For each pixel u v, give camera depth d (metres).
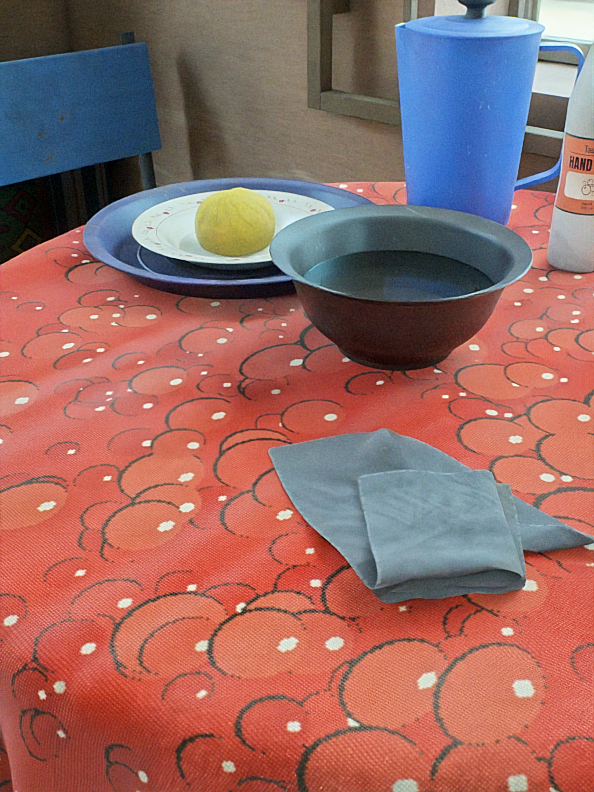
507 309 0.742
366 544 0.464
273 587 0.456
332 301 0.601
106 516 0.507
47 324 0.722
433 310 0.587
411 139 0.875
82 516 0.506
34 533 0.491
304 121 1.323
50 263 0.825
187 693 0.391
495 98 0.814
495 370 0.652
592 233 0.784
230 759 0.373
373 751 0.365
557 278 0.797
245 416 0.599
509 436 0.576
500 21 0.819
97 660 0.408
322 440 0.571
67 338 0.700
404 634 0.426
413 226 0.721
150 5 1.456
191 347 0.686
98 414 0.602
